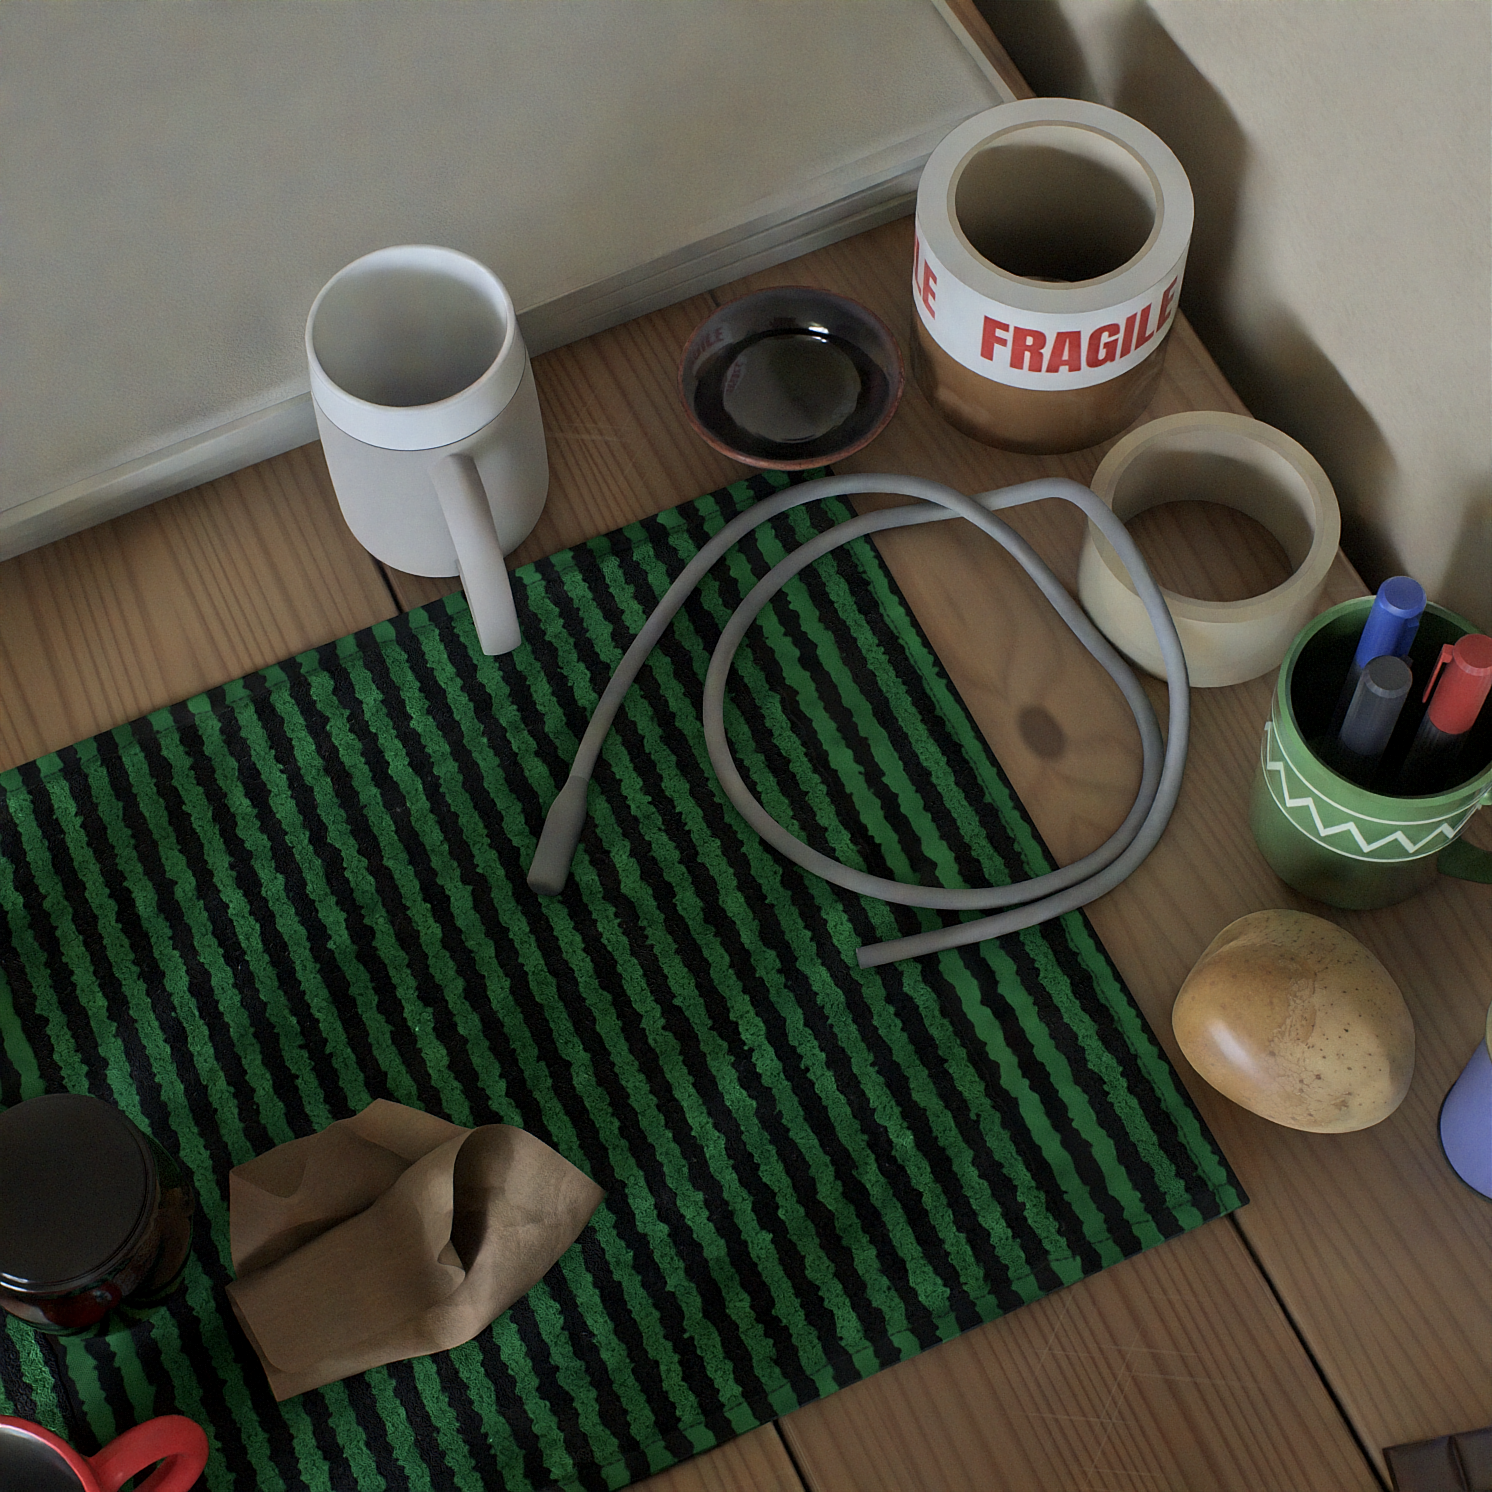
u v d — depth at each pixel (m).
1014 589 1.024
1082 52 1.131
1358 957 0.893
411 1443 0.871
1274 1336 0.884
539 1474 0.865
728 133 1.092
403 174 1.087
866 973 0.946
